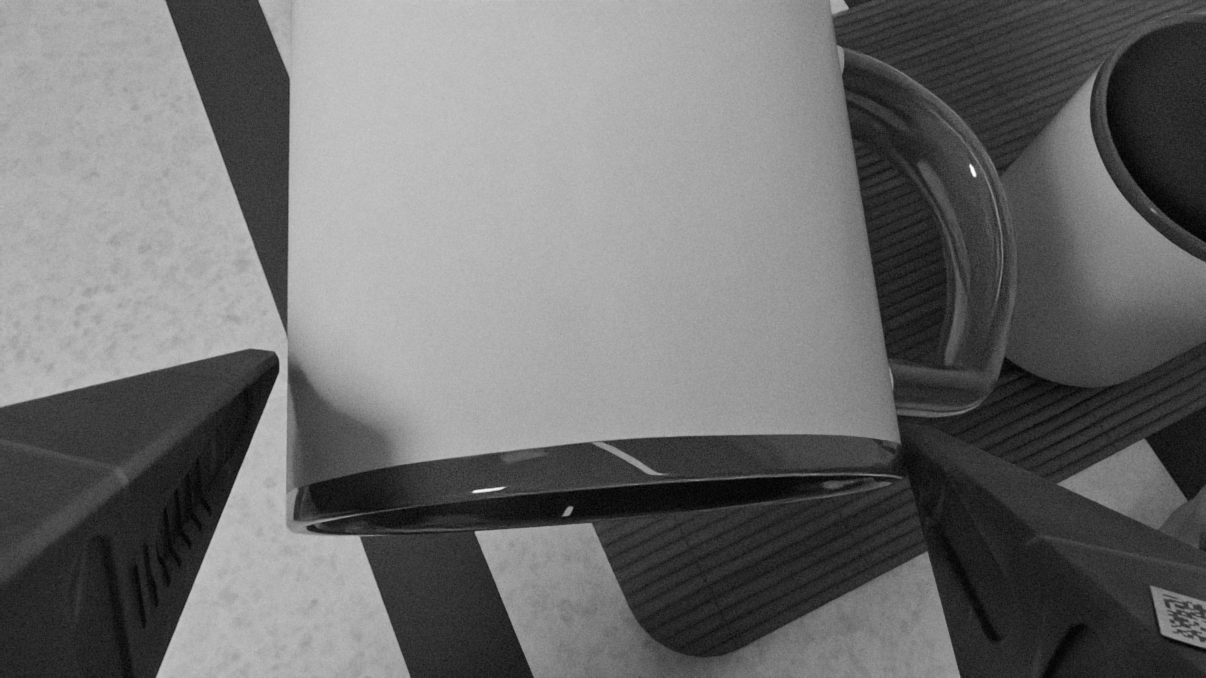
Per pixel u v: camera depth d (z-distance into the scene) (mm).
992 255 147
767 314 90
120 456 76
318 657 254
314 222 102
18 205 298
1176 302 235
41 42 323
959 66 351
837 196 105
